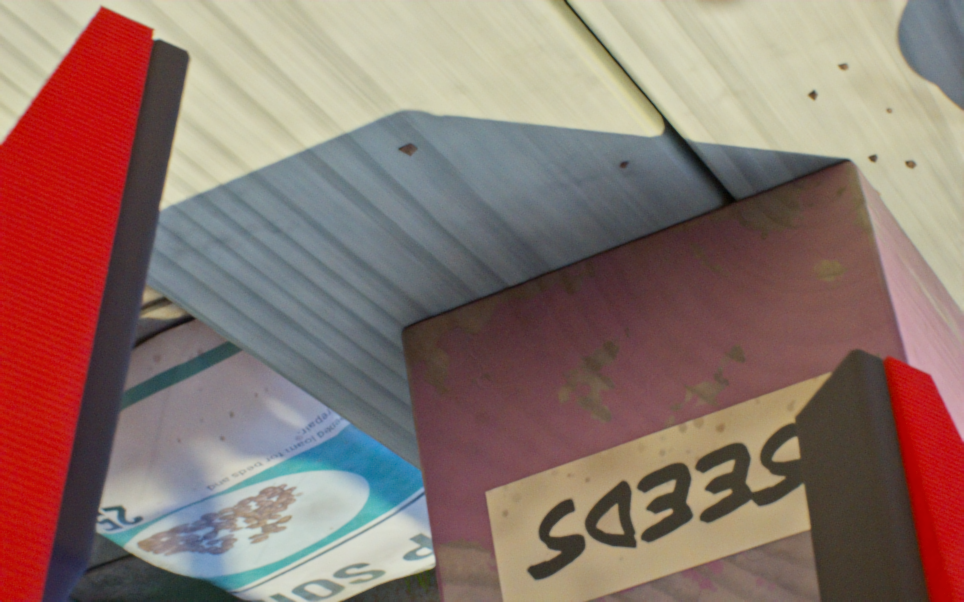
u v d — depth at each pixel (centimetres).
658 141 52.0
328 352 58.4
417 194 52.3
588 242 55.4
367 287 55.8
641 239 55.5
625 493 52.9
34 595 7.1
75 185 8.9
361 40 46.8
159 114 9.7
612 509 52.9
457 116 49.8
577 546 52.9
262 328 56.8
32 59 45.7
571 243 55.4
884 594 10.0
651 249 55.2
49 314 8.2
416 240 54.1
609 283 55.4
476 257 55.3
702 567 51.3
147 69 9.9
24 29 44.8
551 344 55.5
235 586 234.0
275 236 53.0
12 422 7.7
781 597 50.2
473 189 52.5
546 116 50.3
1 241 8.4
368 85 48.2
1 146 8.8
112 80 9.6
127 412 211.8
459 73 48.4
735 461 51.9
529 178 52.5
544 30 47.5
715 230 54.6
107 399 8.3
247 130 49.0
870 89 51.3
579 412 54.4
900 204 56.1
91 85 9.5
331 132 49.6
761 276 53.5
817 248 53.2
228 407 208.2
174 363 209.5
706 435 52.5
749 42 49.0
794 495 50.9
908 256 56.2
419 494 224.0
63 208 8.7
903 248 55.9
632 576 52.0
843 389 11.1
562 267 56.3
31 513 7.4
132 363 210.6
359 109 49.0
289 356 58.3
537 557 53.3
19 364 7.9
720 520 51.5
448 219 53.5
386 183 51.7
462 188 52.4
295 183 51.2
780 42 49.1
